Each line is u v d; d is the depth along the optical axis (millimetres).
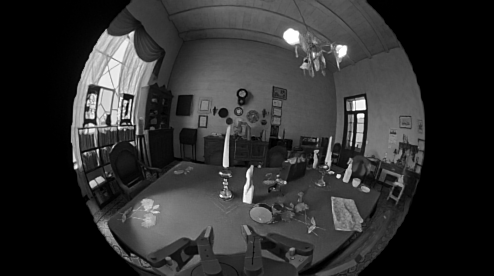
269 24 1661
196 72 2388
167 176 625
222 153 1261
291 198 583
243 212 453
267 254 190
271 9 1102
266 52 2602
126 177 450
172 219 273
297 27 1522
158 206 306
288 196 610
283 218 400
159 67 1483
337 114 3161
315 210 416
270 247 60
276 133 2874
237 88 2618
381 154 1099
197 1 675
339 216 289
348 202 367
